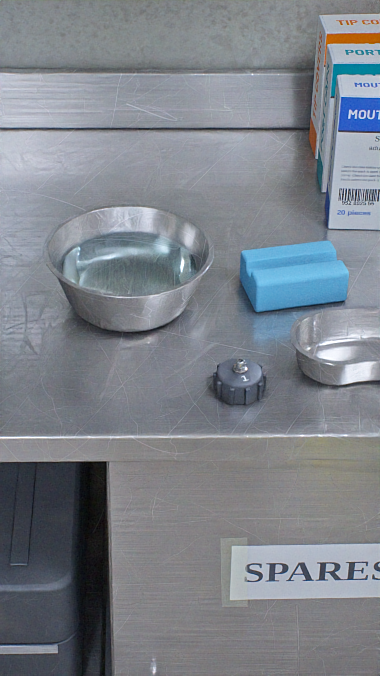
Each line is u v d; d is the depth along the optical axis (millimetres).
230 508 1209
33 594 1281
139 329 1242
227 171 1495
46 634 1314
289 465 1181
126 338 1249
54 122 1560
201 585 1266
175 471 1181
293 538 1234
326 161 1439
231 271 1339
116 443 1144
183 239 1302
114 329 1243
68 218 1295
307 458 1161
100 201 1440
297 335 1212
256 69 1540
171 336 1252
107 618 1453
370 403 1180
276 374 1210
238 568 1254
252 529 1226
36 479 1396
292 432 1148
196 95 1546
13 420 1154
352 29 1437
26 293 1303
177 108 1555
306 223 1413
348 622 1303
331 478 1192
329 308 1232
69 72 1526
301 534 1231
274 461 1178
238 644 1316
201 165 1505
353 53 1390
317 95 1490
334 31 1432
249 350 1237
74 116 1557
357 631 1311
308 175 1492
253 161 1514
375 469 1187
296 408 1173
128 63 1537
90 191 1456
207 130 1570
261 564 1252
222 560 1248
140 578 1258
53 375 1203
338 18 1459
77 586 1312
